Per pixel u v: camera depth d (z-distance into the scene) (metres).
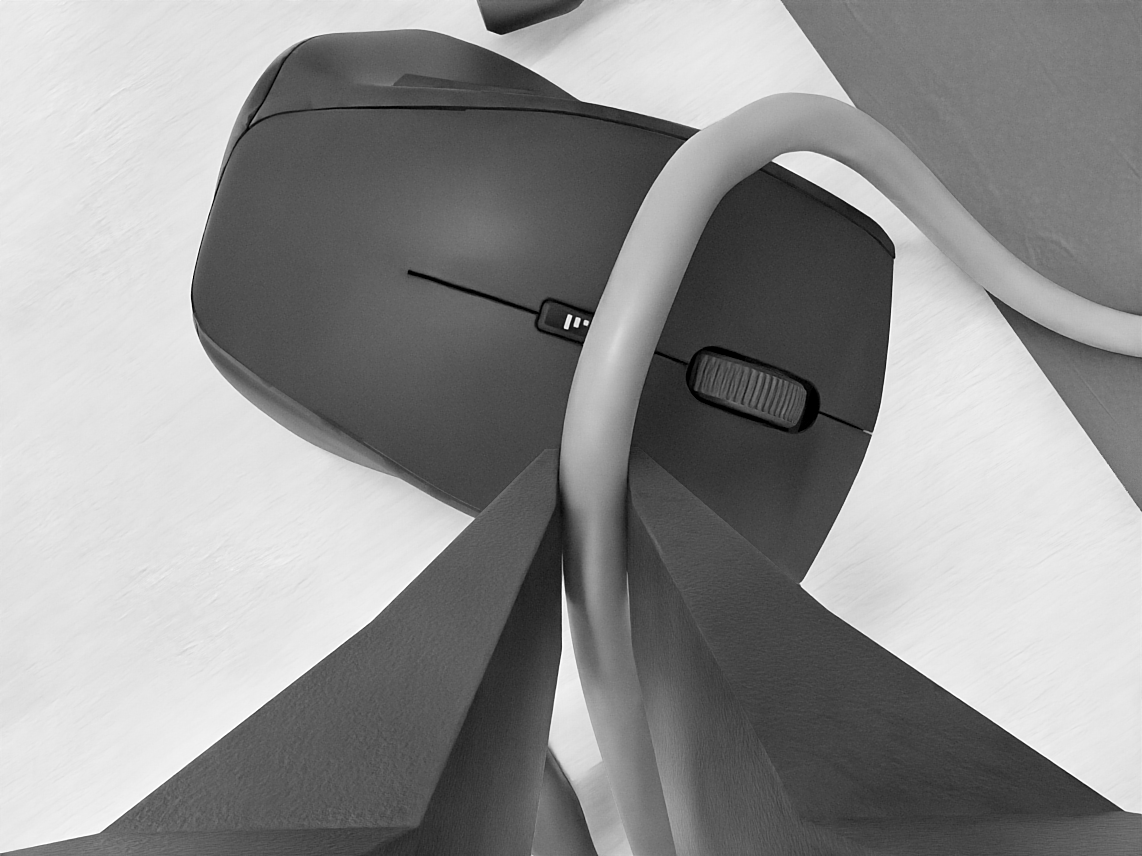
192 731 0.165
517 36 0.160
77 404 0.164
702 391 0.125
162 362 0.163
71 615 0.165
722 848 0.063
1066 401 0.160
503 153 0.119
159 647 0.165
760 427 0.130
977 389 0.157
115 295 0.164
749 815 0.055
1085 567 0.157
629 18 0.159
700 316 0.123
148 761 0.165
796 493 0.136
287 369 0.126
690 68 0.158
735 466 0.130
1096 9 0.160
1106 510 0.157
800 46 0.157
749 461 0.130
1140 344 0.153
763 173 0.127
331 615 0.163
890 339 0.158
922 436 0.158
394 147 0.122
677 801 0.077
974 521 0.158
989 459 0.158
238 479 0.163
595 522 0.089
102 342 0.164
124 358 0.164
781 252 0.128
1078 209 0.160
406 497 0.162
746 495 0.132
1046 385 0.157
